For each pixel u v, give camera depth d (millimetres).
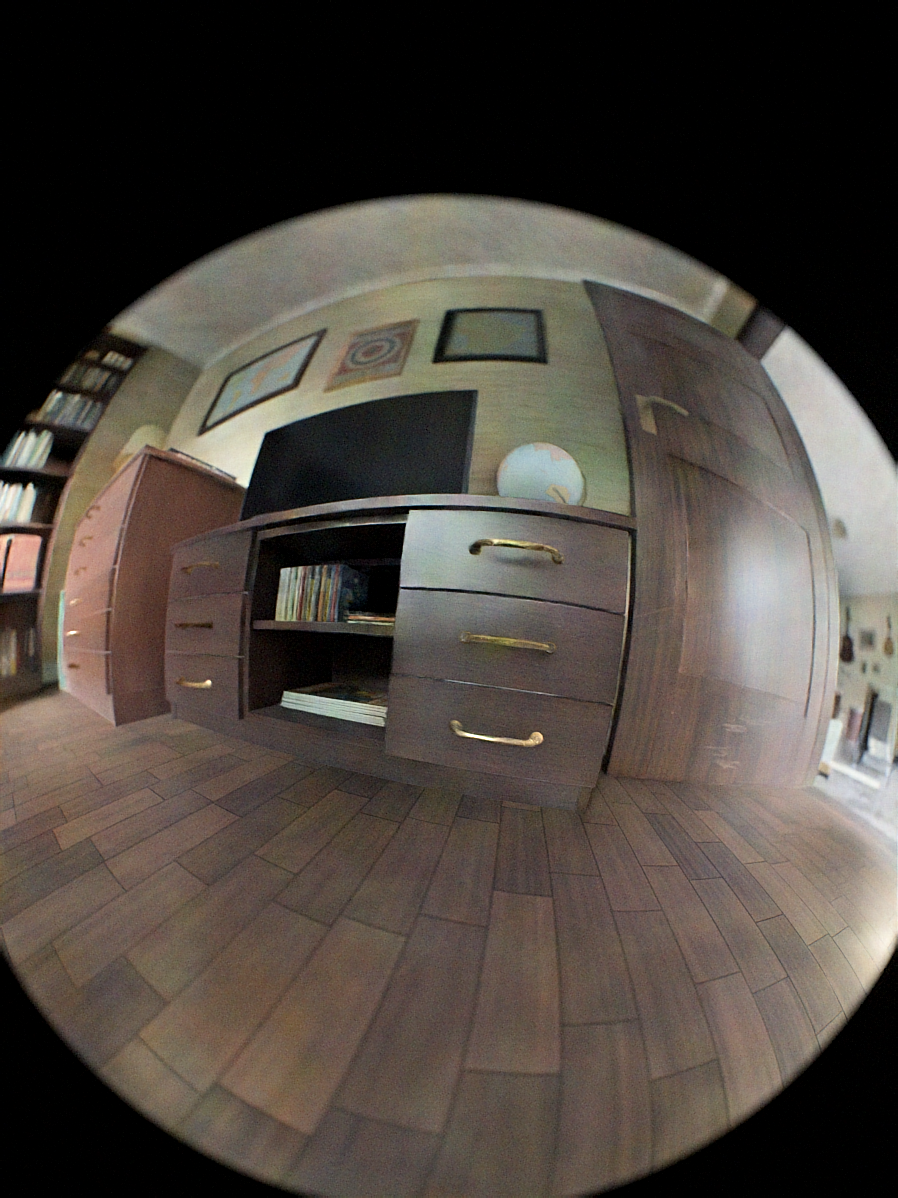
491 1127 58
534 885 320
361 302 644
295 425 645
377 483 639
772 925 165
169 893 193
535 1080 95
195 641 594
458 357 677
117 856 196
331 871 308
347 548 699
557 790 512
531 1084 92
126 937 116
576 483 512
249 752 586
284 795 451
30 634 481
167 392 748
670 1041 95
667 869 330
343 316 687
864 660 1608
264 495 703
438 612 472
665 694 615
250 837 329
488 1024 148
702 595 557
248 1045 90
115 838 218
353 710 647
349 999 159
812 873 210
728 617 550
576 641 438
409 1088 90
